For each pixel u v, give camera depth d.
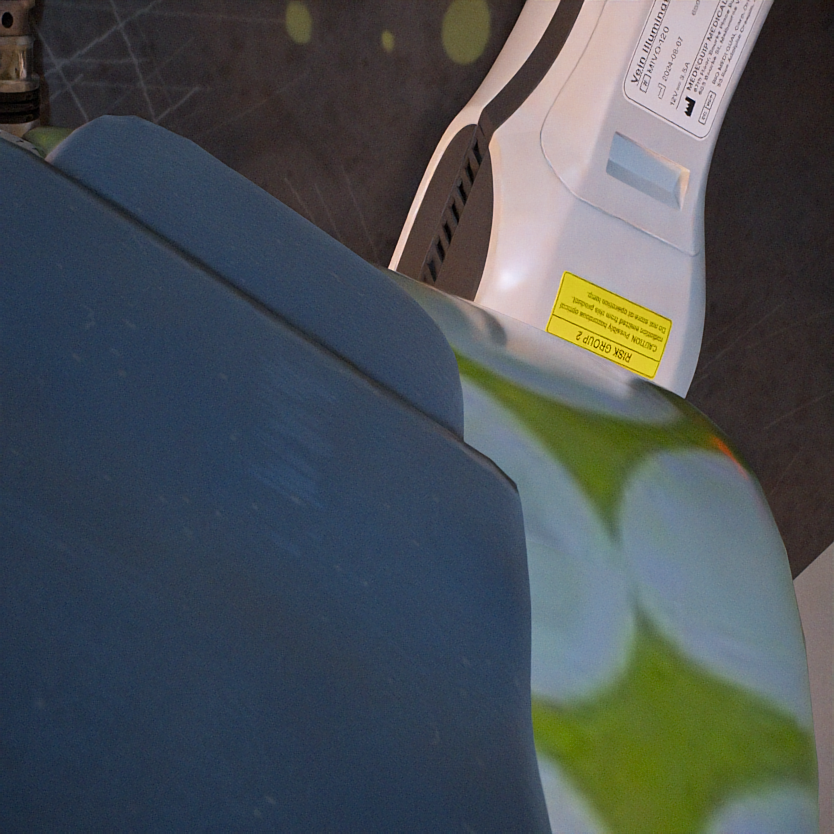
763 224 0.409
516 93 0.322
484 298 0.311
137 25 0.309
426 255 0.336
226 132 0.327
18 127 0.287
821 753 1.167
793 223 0.413
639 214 0.322
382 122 0.343
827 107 0.403
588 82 0.314
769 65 0.389
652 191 0.325
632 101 0.316
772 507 0.453
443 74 0.346
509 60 0.331
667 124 0.322
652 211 0.323
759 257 0.412
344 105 0.337
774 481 0.449
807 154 0.406
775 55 0.388
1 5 0.280
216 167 0.090
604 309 0.320
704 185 0.332
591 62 0.314
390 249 0.357
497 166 0.316
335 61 0.332
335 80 0.334
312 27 0.327
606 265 0.319
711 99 0.324
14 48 0.284
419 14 0.337
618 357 0.326
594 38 0.314
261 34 0.322
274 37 0.324
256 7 0.319
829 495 0.463
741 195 0.401
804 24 0.389
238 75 0.323
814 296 0.428
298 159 0.337
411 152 0.350
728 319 0.416
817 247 0.421
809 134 0.404
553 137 0.314
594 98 0.314
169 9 0.311
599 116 0.313
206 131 0.325
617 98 0.314
